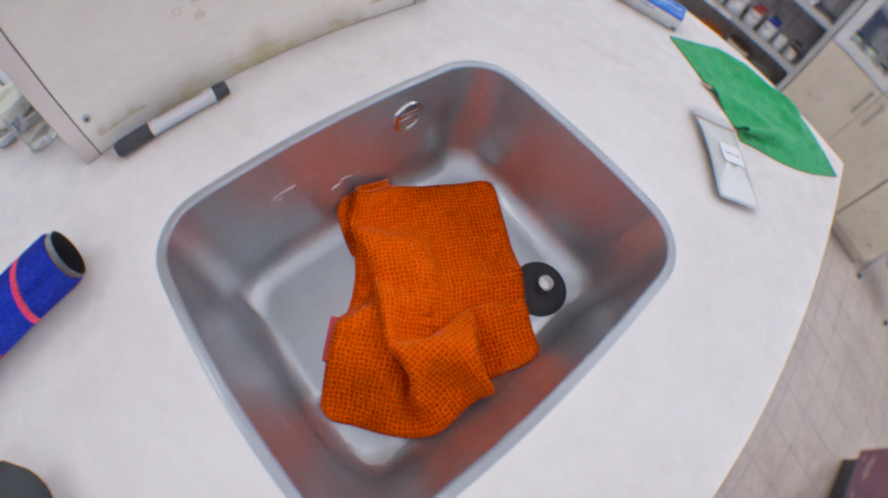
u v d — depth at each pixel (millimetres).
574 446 243
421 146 455
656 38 479
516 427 245
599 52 431
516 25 428
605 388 262
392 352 365
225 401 226
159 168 290
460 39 400
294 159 329
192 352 236
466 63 380
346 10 369
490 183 493
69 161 281
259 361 337
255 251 386
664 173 357
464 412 373
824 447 1138
